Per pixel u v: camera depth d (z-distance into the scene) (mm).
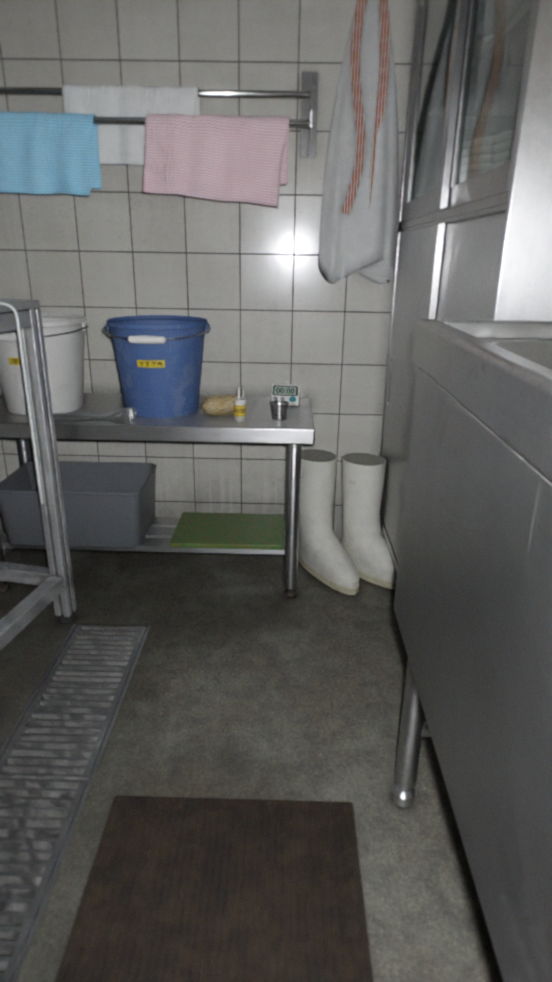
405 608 864
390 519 1671
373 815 1046
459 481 611
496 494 503
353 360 1789
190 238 1677
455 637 613
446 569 652
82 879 931
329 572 1748
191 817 1031
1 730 1218
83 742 1193
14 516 1653
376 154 1520
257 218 1655
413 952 841
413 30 1495
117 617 1602
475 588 553
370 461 1799
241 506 1964
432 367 718
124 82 1547
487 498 525
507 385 473
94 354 1797
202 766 1140
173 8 1489
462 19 1083
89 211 1657
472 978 812
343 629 1567
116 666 1414
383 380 1808
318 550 1782
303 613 1634
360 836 1008
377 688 1354
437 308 1267
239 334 1768
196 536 1735
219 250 1687
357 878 937
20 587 1737
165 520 1872
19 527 1667
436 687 683
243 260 1695
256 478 1928
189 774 1122
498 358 504
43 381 1366
